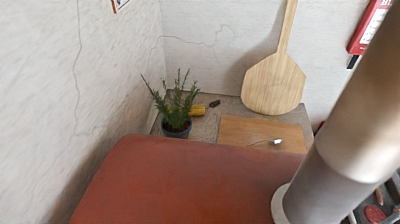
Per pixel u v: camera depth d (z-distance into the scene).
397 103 0.198
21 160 0.353
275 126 1.007
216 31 0.968
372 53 0.207
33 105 0.364
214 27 0.957
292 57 1.005
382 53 0.196
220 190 0.463
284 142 0.942
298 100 1.023
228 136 0.954
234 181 0.480
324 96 1.123
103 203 0.433
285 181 0.487
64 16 0.409
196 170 0.498
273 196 0.448
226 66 1.076
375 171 0.251
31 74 0.353
